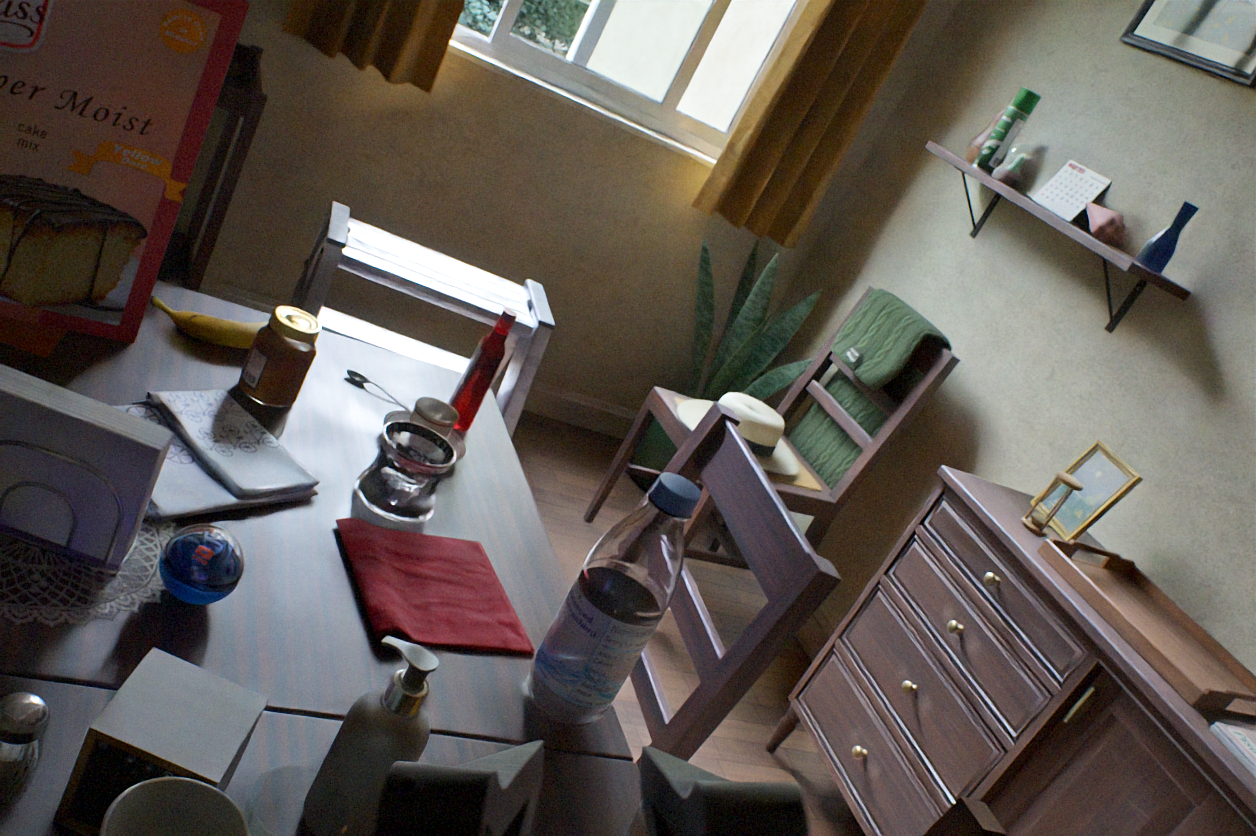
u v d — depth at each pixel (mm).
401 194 3062
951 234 2977
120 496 908
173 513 1022
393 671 994
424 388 1524
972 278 2865
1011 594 2038
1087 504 2199
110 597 908
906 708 2188
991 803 1988
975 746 2020
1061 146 2716
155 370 1242
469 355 3394
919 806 2096
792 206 3331
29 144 1101
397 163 3012
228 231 2986
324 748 877
